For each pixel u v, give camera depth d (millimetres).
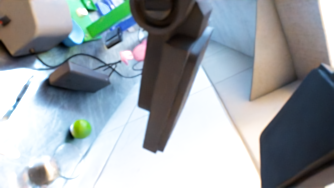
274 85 257
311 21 167
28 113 325
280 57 241
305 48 198
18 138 286
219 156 207
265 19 224
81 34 573
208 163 206
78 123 395
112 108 631
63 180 330
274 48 237
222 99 328
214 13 595
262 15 223
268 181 52
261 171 59
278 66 246
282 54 239
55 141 356
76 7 650
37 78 380
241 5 330
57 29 366
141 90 54
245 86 326
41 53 421
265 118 221
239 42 478
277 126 61
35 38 320
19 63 350
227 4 410
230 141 220
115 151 356
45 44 385
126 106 629
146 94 54
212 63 570
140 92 54
